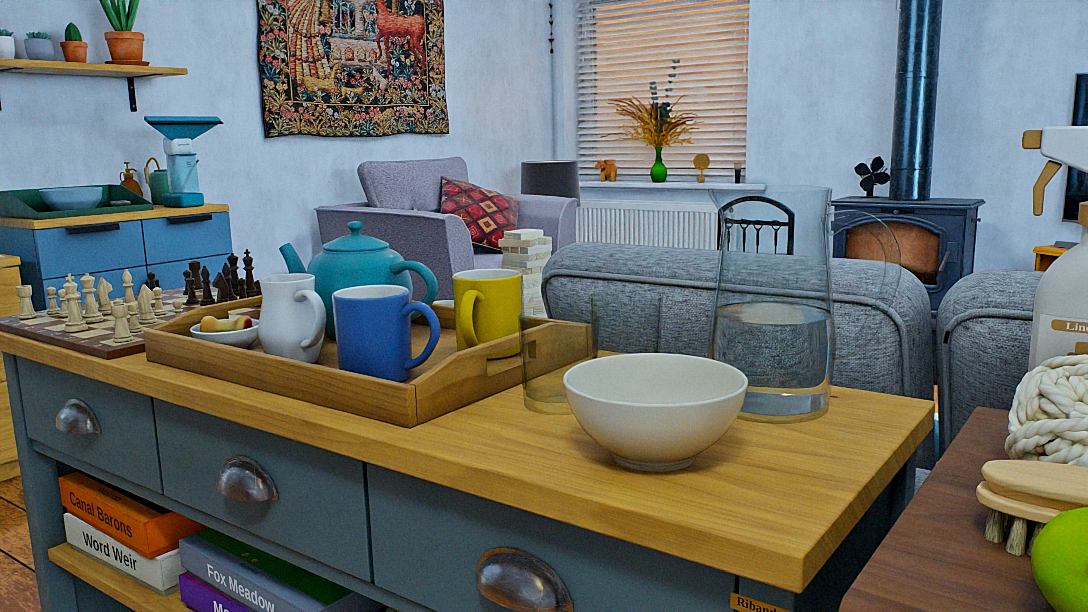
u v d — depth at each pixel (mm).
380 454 761
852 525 620
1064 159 649
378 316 865
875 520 774
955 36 3983
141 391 1004
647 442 632
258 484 908
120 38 2995
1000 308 891
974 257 3982
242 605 1064
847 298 975
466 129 4767
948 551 533
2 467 2642
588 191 5353
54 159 3026
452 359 820
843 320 979
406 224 3507
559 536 682
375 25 4126
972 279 929
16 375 1272
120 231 2821
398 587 816
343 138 4069
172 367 1016
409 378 913
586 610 678
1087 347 648
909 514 585
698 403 619
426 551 782
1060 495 508
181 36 3364
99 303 1279
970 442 715
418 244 3501
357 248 1063
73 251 2705
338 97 3995
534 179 4665
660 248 1172
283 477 900
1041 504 520
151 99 3291
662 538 593
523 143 5196
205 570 1105
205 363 969
